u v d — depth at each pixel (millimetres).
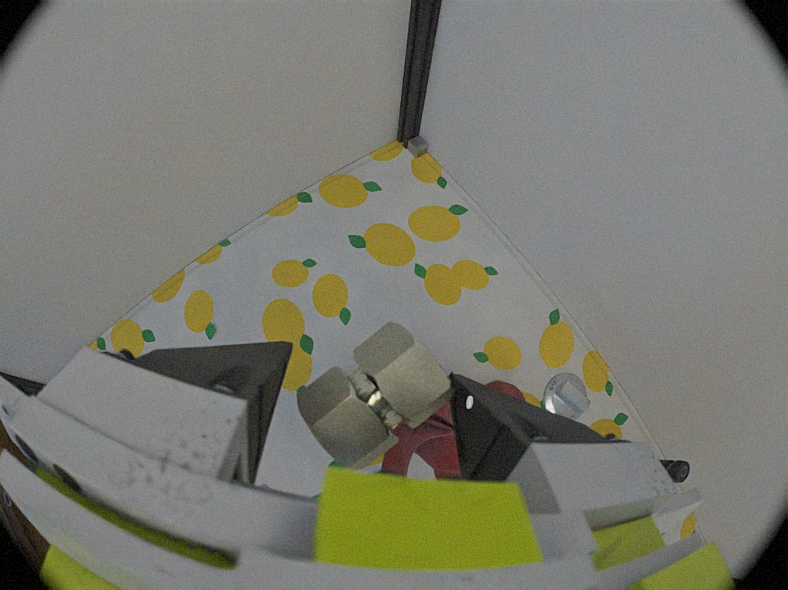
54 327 258
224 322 350
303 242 384
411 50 299
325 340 351
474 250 392
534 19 190
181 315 349
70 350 302
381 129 400
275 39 214
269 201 382
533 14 187
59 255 213
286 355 116
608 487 60
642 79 155
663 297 239
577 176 259
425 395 112
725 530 223
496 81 266
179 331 343
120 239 263
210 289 361
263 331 350
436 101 353
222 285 363
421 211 405
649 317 265
